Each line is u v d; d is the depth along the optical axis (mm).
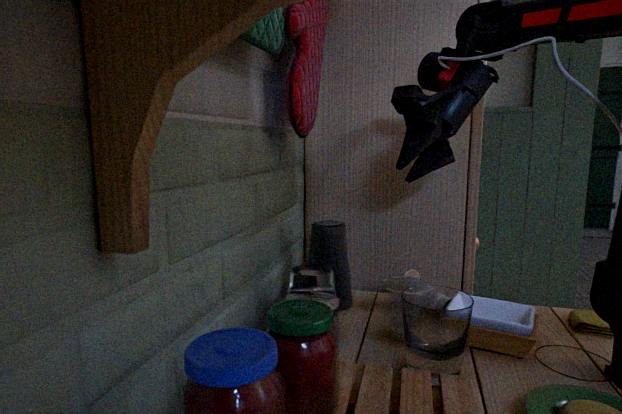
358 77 804
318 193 859
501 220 2259
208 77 467
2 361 249
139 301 366
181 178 424
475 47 608
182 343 440
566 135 2164
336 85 817
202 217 467
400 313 612
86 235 305
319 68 719
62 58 279
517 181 2221
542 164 2196
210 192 488
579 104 2136
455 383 460
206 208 475
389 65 786
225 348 287
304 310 403
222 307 529
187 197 440
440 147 670
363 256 855
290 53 750
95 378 318
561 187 2206
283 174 745
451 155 658
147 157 310
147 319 377
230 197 535
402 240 829
